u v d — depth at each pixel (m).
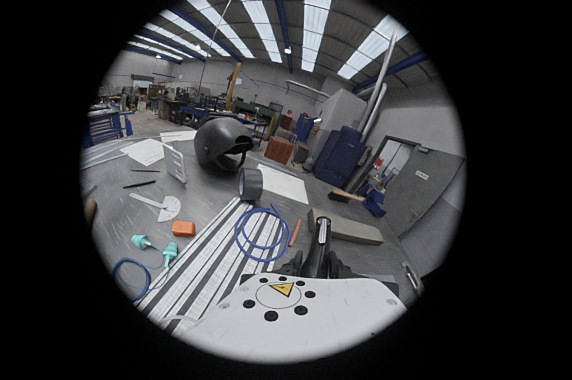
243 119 2.495
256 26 3.219
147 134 0.442
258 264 0.195
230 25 3.161
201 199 0.289
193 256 0.156
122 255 0.067
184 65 8.958
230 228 0.250
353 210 0.530
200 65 8.881
